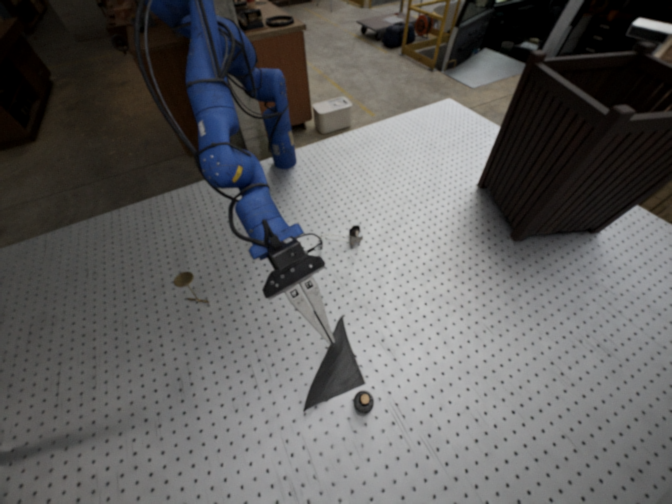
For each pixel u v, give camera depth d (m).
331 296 0.720
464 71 3.629
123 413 0.574
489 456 0.508
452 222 0.857
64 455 0.534
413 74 3.633
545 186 0.663
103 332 0.684
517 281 0.725
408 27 4.110
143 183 2.470
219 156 0.432
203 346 0.653
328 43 4.475
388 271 0.759
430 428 0.538
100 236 0.880
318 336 0.657
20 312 0.726
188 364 0.638
